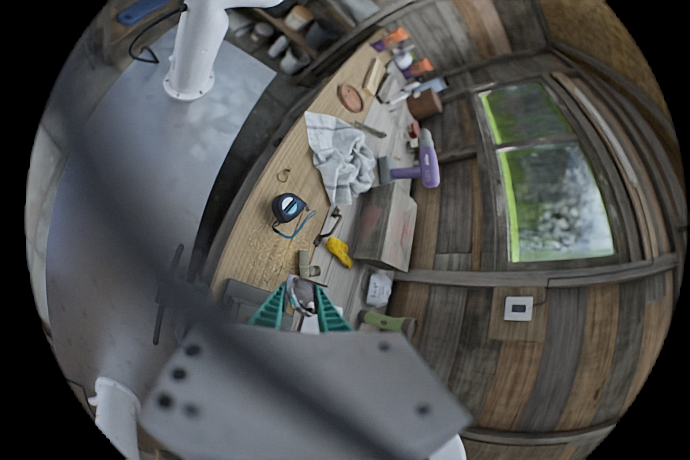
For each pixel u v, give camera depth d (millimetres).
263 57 1134
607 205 268
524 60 728
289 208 371
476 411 311
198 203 304
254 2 140
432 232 737
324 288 204
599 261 252
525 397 244
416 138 832
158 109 218
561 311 307
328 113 512
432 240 720
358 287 556
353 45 1188
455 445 82
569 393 148
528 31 550
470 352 439
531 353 312
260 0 141
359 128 615
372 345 94
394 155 777
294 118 1118
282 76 1285
